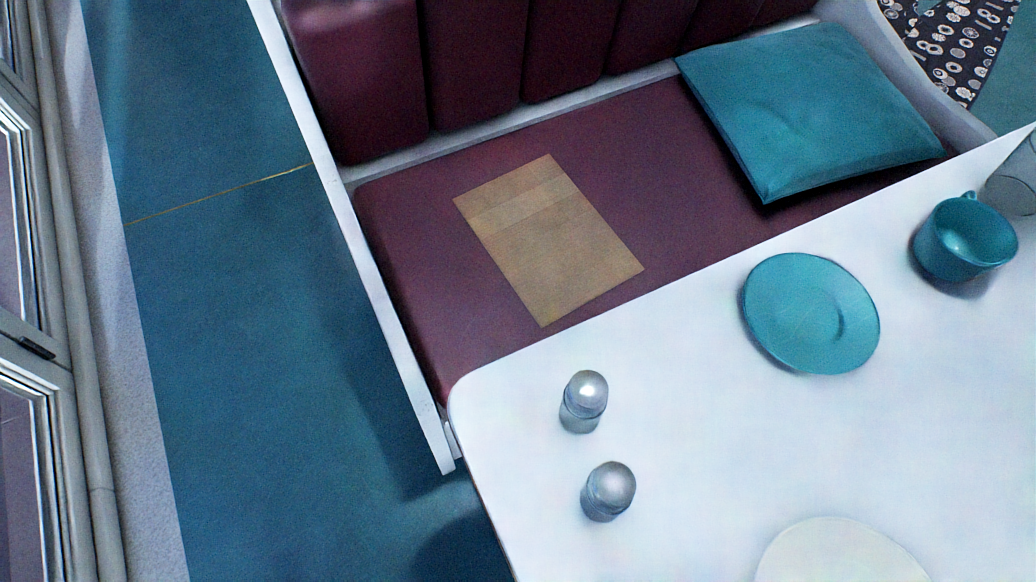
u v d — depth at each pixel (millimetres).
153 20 1977
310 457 1291
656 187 1090
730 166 1118
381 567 1188
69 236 1507
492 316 953
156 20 1977
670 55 1238
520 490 556
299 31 795
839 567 524
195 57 1894
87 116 1762
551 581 519
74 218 1576
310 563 1189
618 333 638
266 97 1815
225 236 1565
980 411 604
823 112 1042
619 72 1208
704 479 565
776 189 1012
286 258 1536
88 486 1204
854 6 1265
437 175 1092
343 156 1052
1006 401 610
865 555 526
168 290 1483
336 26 807
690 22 1194
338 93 911
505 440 579
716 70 1111
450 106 1061
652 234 1038
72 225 1548
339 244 1560
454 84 1014
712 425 591
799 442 584
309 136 935
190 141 1722
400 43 880
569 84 1164
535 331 942
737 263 685
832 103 1051
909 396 610
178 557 1189
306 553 1198
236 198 1626
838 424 594
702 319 648
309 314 1459
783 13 1291
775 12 1273
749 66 1092
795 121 1035
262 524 1222
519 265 997
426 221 1041
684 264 1010
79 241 1548
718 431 588
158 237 1559
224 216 1596
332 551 1200
